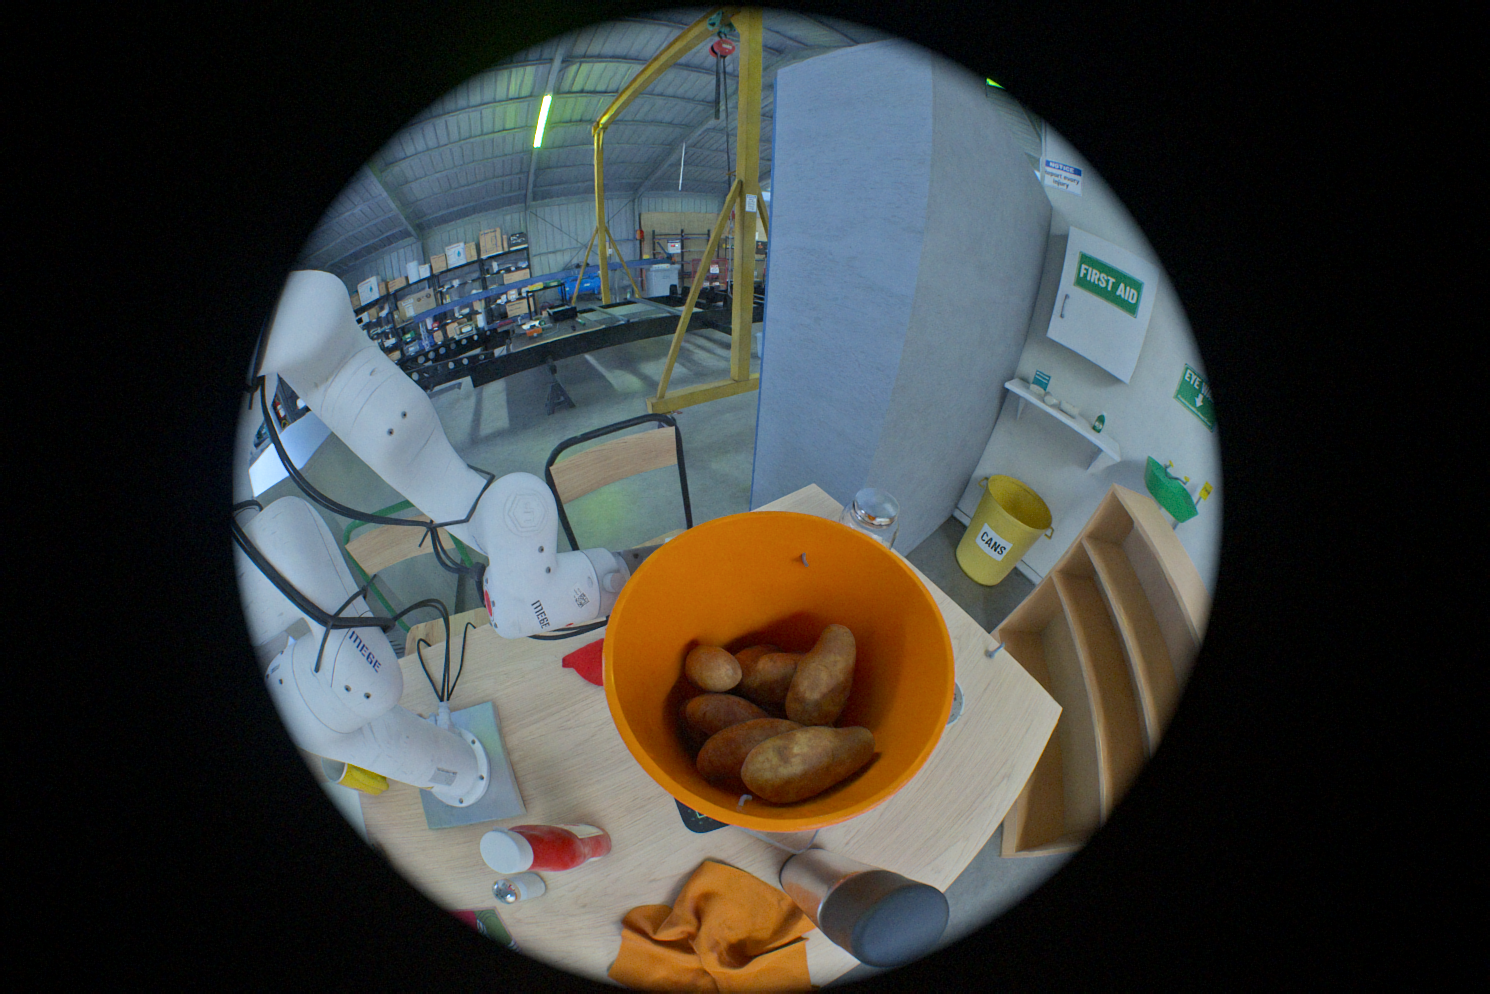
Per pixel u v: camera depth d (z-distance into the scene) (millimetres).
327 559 143
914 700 223
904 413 729
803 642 414
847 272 605
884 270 533
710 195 7781
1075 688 748
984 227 495
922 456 951
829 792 195
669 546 288
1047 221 659
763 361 967
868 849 261
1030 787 611
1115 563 644
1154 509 528
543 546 273
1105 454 903
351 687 124
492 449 2276
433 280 5335
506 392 3134
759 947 158
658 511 1804
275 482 360
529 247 6194
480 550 302
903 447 828
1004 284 693
